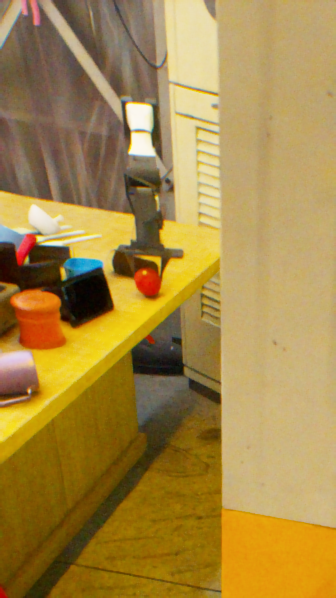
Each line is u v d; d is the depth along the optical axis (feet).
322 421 1.354
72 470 7.691
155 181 6.307
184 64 8.452
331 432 1.364
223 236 1.198
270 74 1.061
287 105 1.078
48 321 5.588
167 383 11.025
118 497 8.521
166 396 10.682
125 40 13.886
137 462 9.169
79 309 6.313
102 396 8.070
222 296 1.255
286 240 1.183
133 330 6.143
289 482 1.444
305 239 1.177
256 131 1.104
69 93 14.563
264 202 1.157
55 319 5.629
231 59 1.060
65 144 15.096
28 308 5.476
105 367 5.737
